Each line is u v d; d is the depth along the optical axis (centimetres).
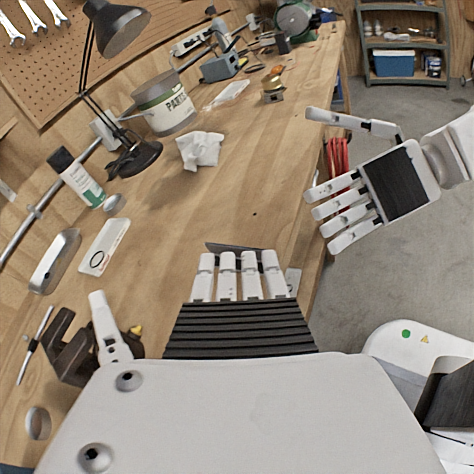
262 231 39.2
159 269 42.6
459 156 19.3
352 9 185.8
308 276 105.1
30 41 42.8
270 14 171.5
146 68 82.8
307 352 10.5
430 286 99.1
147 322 36.7
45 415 30.5
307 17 86.0
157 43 81.5
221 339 12.0
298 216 40.1
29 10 35.9
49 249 59.7
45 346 24.7
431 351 56.8
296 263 111.1
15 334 48.7
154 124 76.0
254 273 21.0
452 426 18.8
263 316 13.9
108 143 72.7
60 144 61.6
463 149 18.6
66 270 54.8
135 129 84.4
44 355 40.6
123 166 73.2
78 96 57.1
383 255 118.5
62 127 61.0
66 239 63.2
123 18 33.6
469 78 175.8
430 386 35.1
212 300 35.0
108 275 47.1
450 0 116.0
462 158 19.0
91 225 62.6
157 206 54.6
